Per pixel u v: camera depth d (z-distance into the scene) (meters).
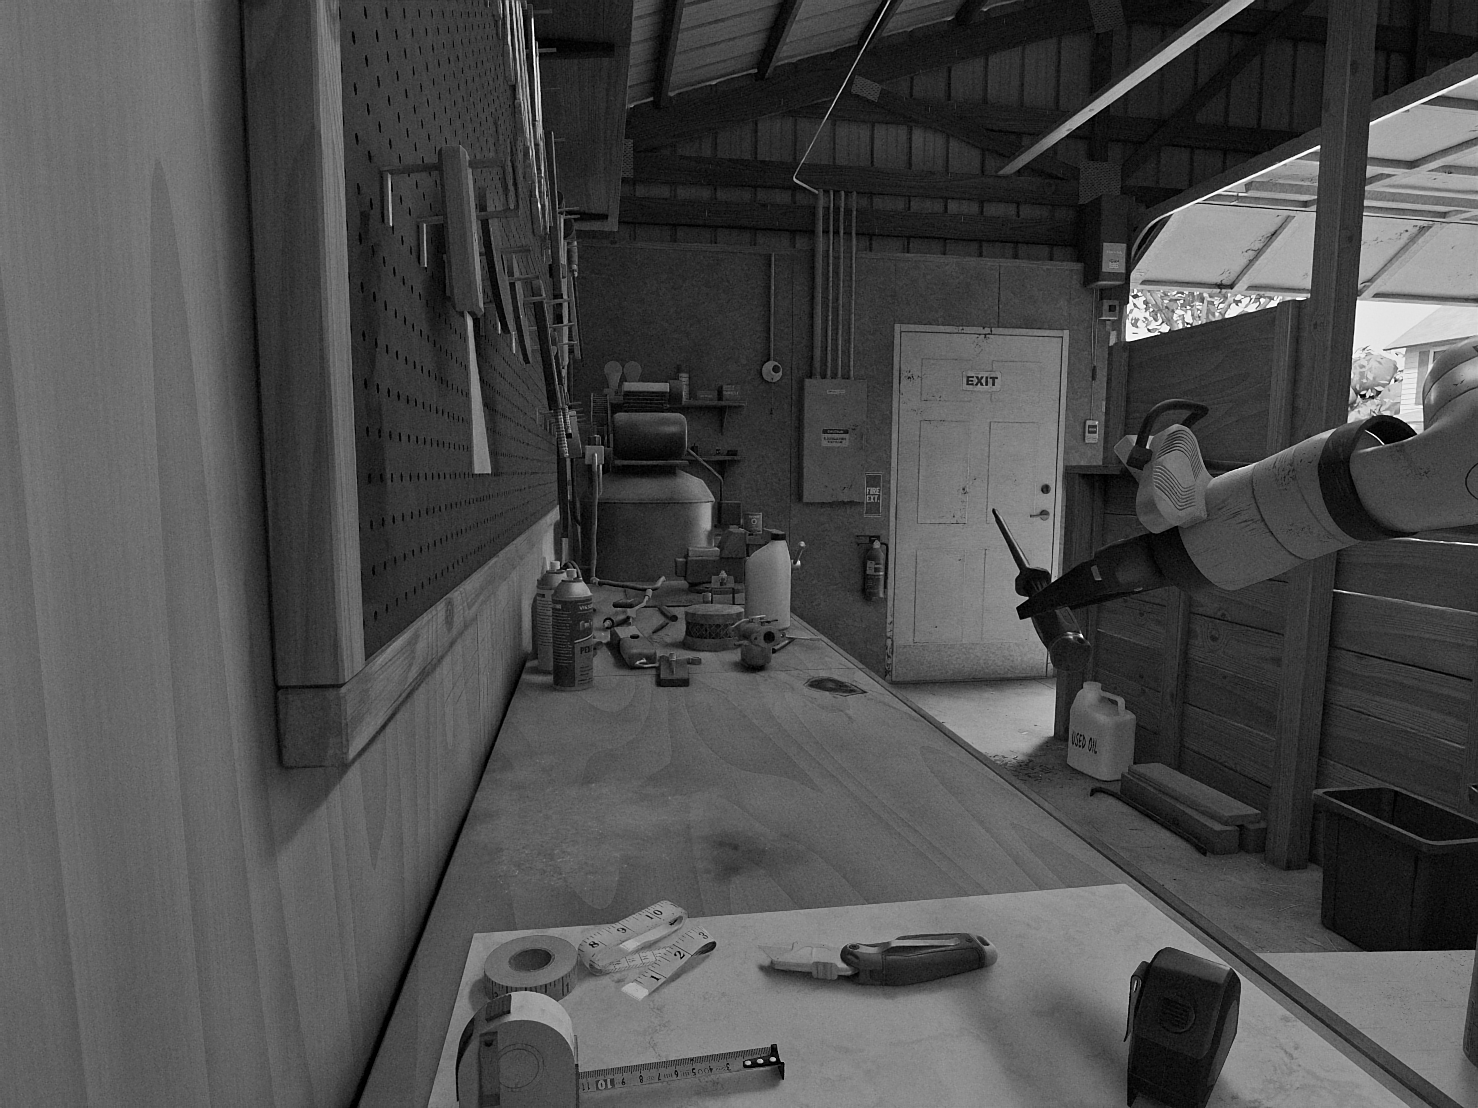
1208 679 3.165
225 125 0.341
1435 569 2.279
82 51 0.244
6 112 0.212
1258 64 5.137
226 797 0.336
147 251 0.281
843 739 1.108
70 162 0.239
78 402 0.242
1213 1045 0.435
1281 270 4.963
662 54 4.076
